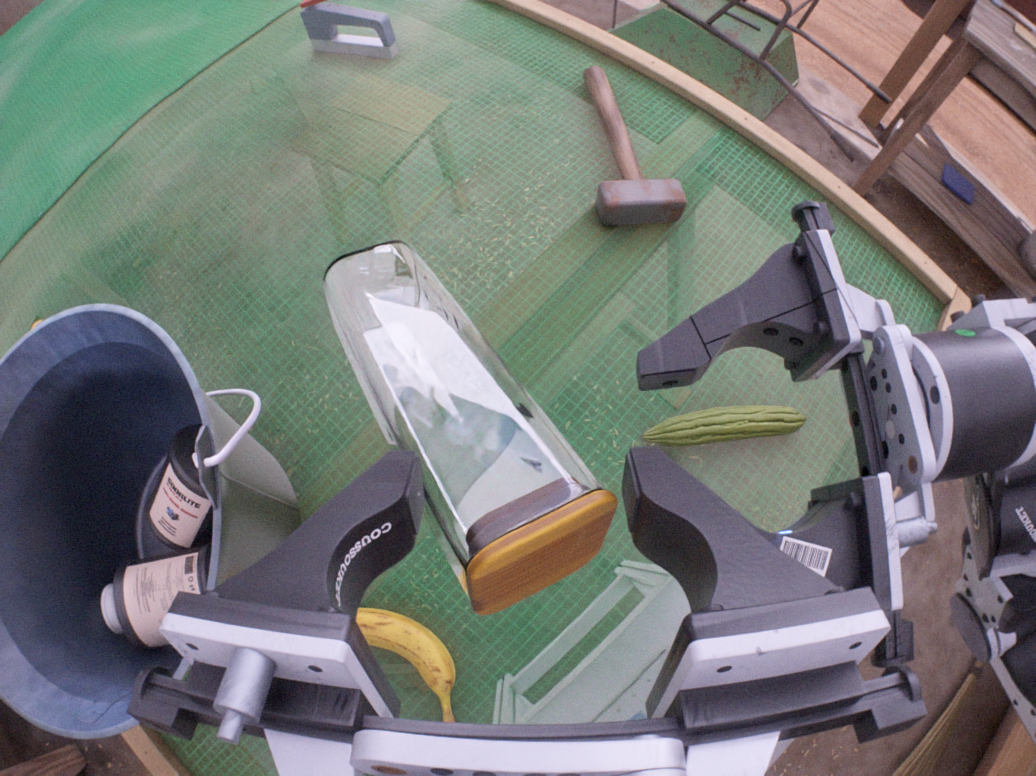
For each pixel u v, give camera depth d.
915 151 1.401
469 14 0.725
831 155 1.619
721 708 0.077
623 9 1.874
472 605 0.149
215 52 0.729
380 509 0.125
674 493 0.125
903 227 1.526
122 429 0.433
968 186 1.344
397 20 0.726
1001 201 1.353
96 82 0.764
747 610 0.082
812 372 0.168
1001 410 0.116
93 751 1.028
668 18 1.541
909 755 1.004
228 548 0.290
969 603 0.232
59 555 0.361
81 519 0.402
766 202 0.709
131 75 0.751
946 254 1.497
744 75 1.497
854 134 1.664
